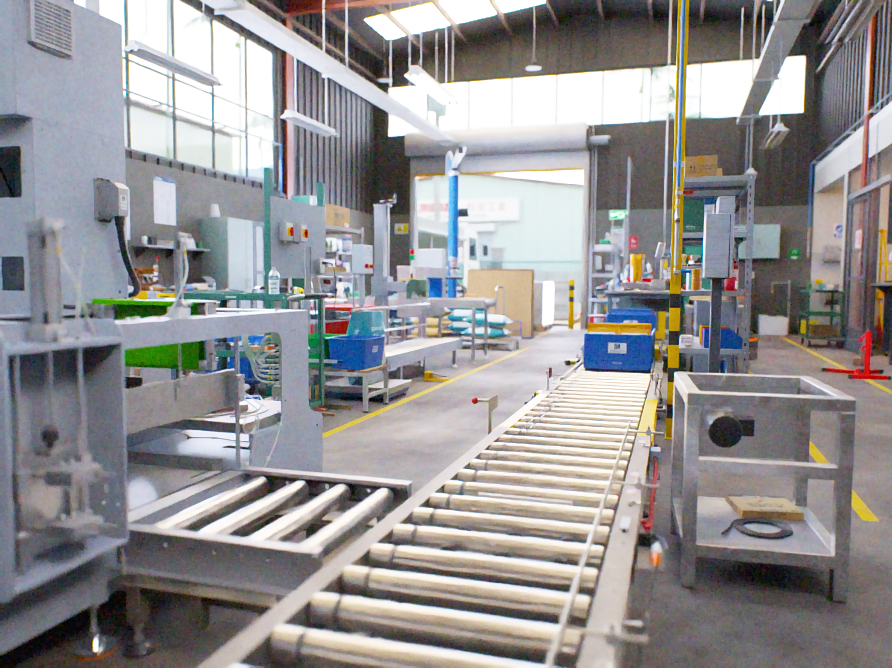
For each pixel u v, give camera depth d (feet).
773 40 29.874
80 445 5.531
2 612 5.154
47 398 5.233
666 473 11.940
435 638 4.563
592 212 49.490
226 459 8.670
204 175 34.501
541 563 5.451
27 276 7.969
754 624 6.653
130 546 6.132
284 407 8.823
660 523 9.444
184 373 9.844
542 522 6.393
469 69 51.498
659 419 16.698
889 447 13.960
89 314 8.359
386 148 53.709
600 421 11.083
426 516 6.658
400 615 4.649
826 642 6.327
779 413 8.747
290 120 30.118
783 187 46.035
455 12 46.402
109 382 5.757
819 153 44.416
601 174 49.282
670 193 47.977
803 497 8.655
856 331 32.898
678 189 14.159
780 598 7.208
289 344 8.896
